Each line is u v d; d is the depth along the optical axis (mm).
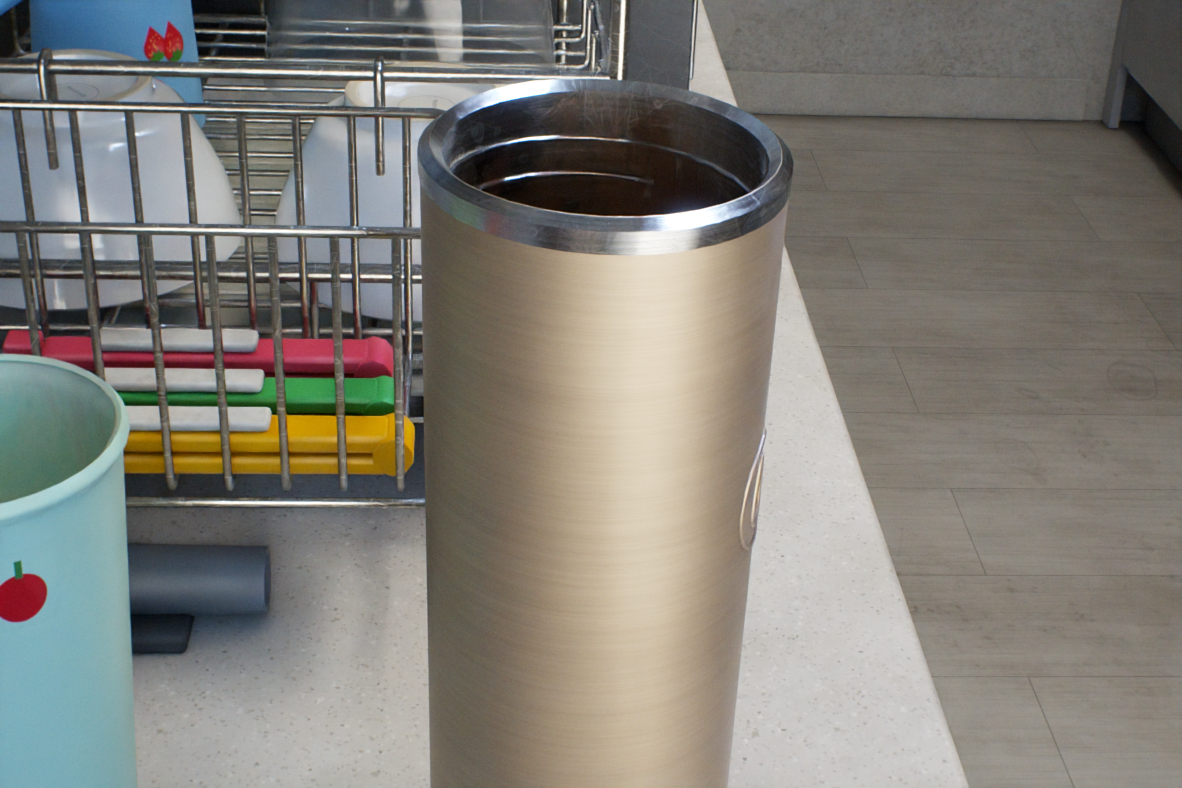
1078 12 3418
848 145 3346
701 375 354
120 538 394
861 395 2525
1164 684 1989
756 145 378
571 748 390
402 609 566
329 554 590
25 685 381
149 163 601
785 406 688
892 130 3423
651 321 343
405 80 536
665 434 356
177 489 620
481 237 343
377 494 622
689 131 395
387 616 562
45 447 417
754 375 368
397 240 474
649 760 396
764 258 355
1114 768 1864
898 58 3440
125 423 388
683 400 354
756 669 547
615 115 400
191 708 520
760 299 360
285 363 548
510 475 363
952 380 2575
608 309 341
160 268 560
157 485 621
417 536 601
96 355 487
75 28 689
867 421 2463
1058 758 1874
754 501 390
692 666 390
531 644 380
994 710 1937
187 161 537
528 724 390
